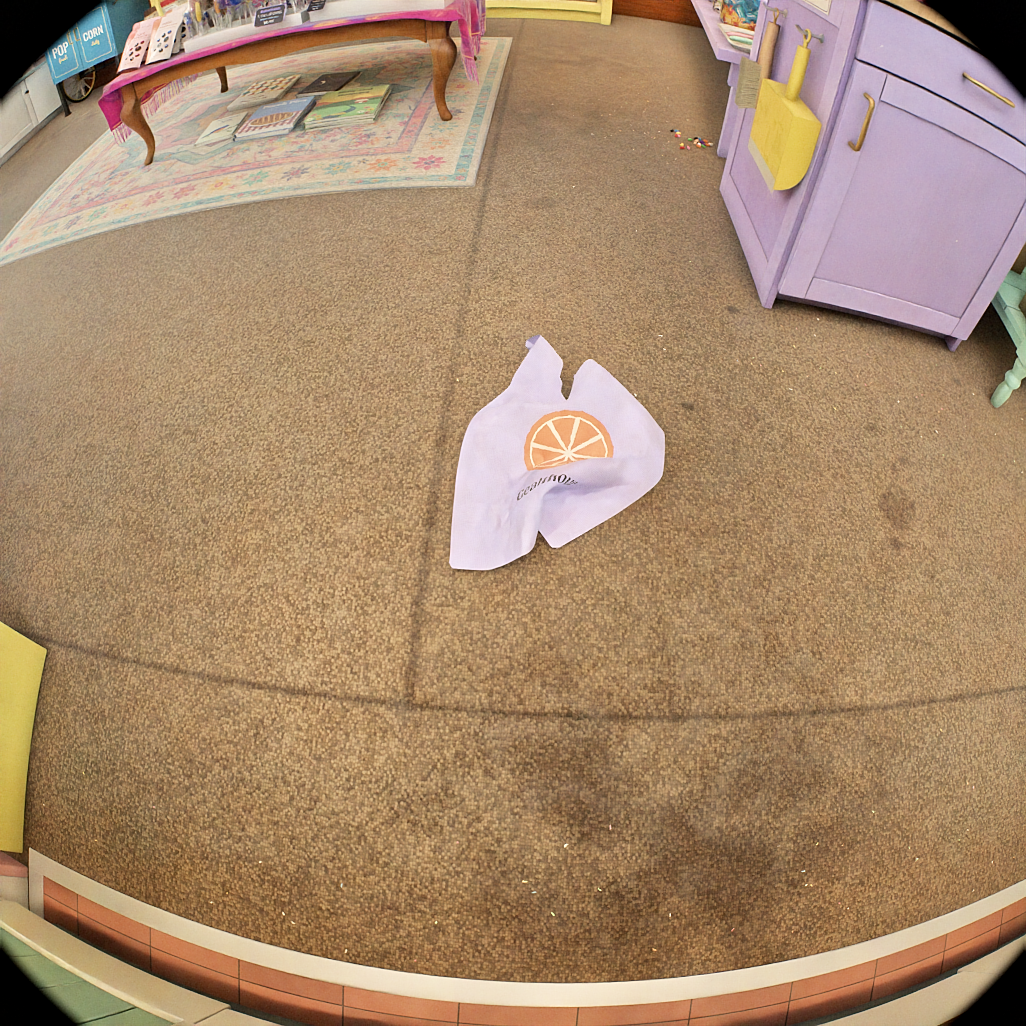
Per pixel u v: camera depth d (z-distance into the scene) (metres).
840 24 0.581
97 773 0.699
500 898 0.661
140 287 1.205
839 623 0.834
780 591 0.860
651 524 0.911
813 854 0.672
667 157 1.464
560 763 0.747
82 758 0.707
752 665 0.807
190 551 0.879
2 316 1.221
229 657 0.802
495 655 0.816
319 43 1.261
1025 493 0.958
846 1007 0.539
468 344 1.077
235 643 0.812
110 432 0.993
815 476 0.958
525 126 1.535
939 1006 0.368
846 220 0.896
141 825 0.671
